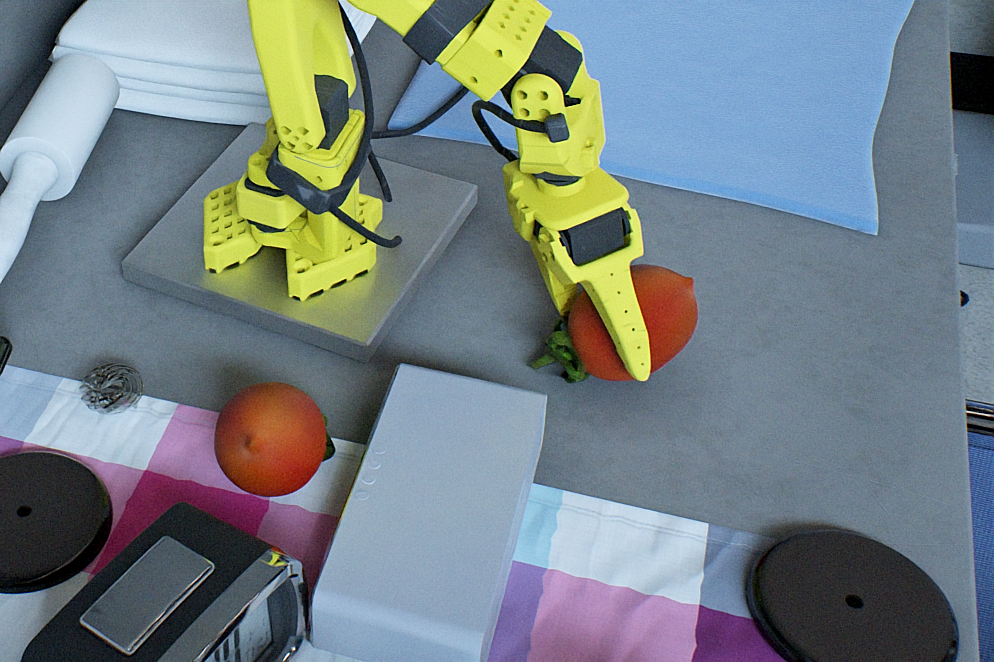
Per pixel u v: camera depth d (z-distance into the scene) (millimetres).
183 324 878
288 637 683
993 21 2412
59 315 891
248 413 726
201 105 1041
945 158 956
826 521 735
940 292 859
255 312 865
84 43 1047
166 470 787
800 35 1073
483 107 767
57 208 975
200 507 766
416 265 883
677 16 1104
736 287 873
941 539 723
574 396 812
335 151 808
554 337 806
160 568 656
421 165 986
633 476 765
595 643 687
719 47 1068
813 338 836
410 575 674
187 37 1034
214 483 778
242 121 1032
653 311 774
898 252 888
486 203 950
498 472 719
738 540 728
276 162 815
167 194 979
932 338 830
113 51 1039
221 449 730
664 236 913
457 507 704
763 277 878
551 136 714
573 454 779
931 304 851
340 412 813
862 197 921
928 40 1065
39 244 946
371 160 953
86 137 981
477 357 840
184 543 670
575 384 819
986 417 928
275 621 672
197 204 943
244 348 858
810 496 748
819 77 1029
